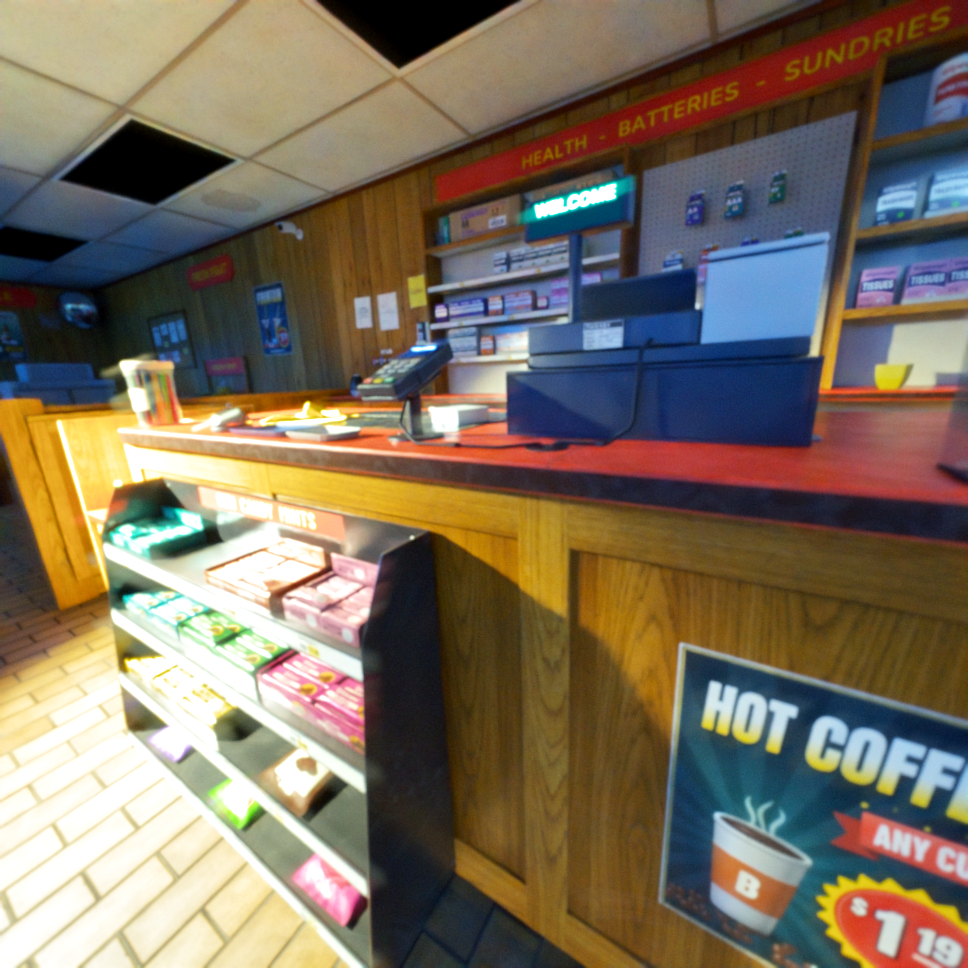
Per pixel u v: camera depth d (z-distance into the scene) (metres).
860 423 0.667
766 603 0.416
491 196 2.394
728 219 1.913
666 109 1.932
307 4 1.527
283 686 0.698
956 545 0.330
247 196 3.059
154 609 0.959
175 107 2.065
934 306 1.516
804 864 0.456
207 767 0.972
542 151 2.253
